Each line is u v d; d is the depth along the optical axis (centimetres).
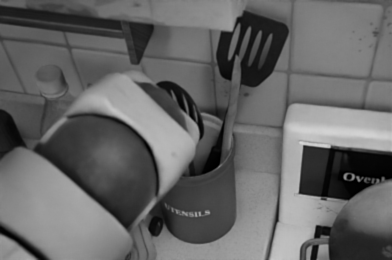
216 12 37.8
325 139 75.9
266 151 91.5
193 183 76.1
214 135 83.4
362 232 66.7
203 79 84.6
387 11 69.7
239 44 69.8
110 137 33.8
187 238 88.1
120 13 39.6
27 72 92.1
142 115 36.7
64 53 86.9
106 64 86.6
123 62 85.5
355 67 77.0
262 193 93.8
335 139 75.5
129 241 34.8
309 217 90.8
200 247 88.9
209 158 84.0
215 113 89.7
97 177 33.1
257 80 73.7
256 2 72.5
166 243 89.7
